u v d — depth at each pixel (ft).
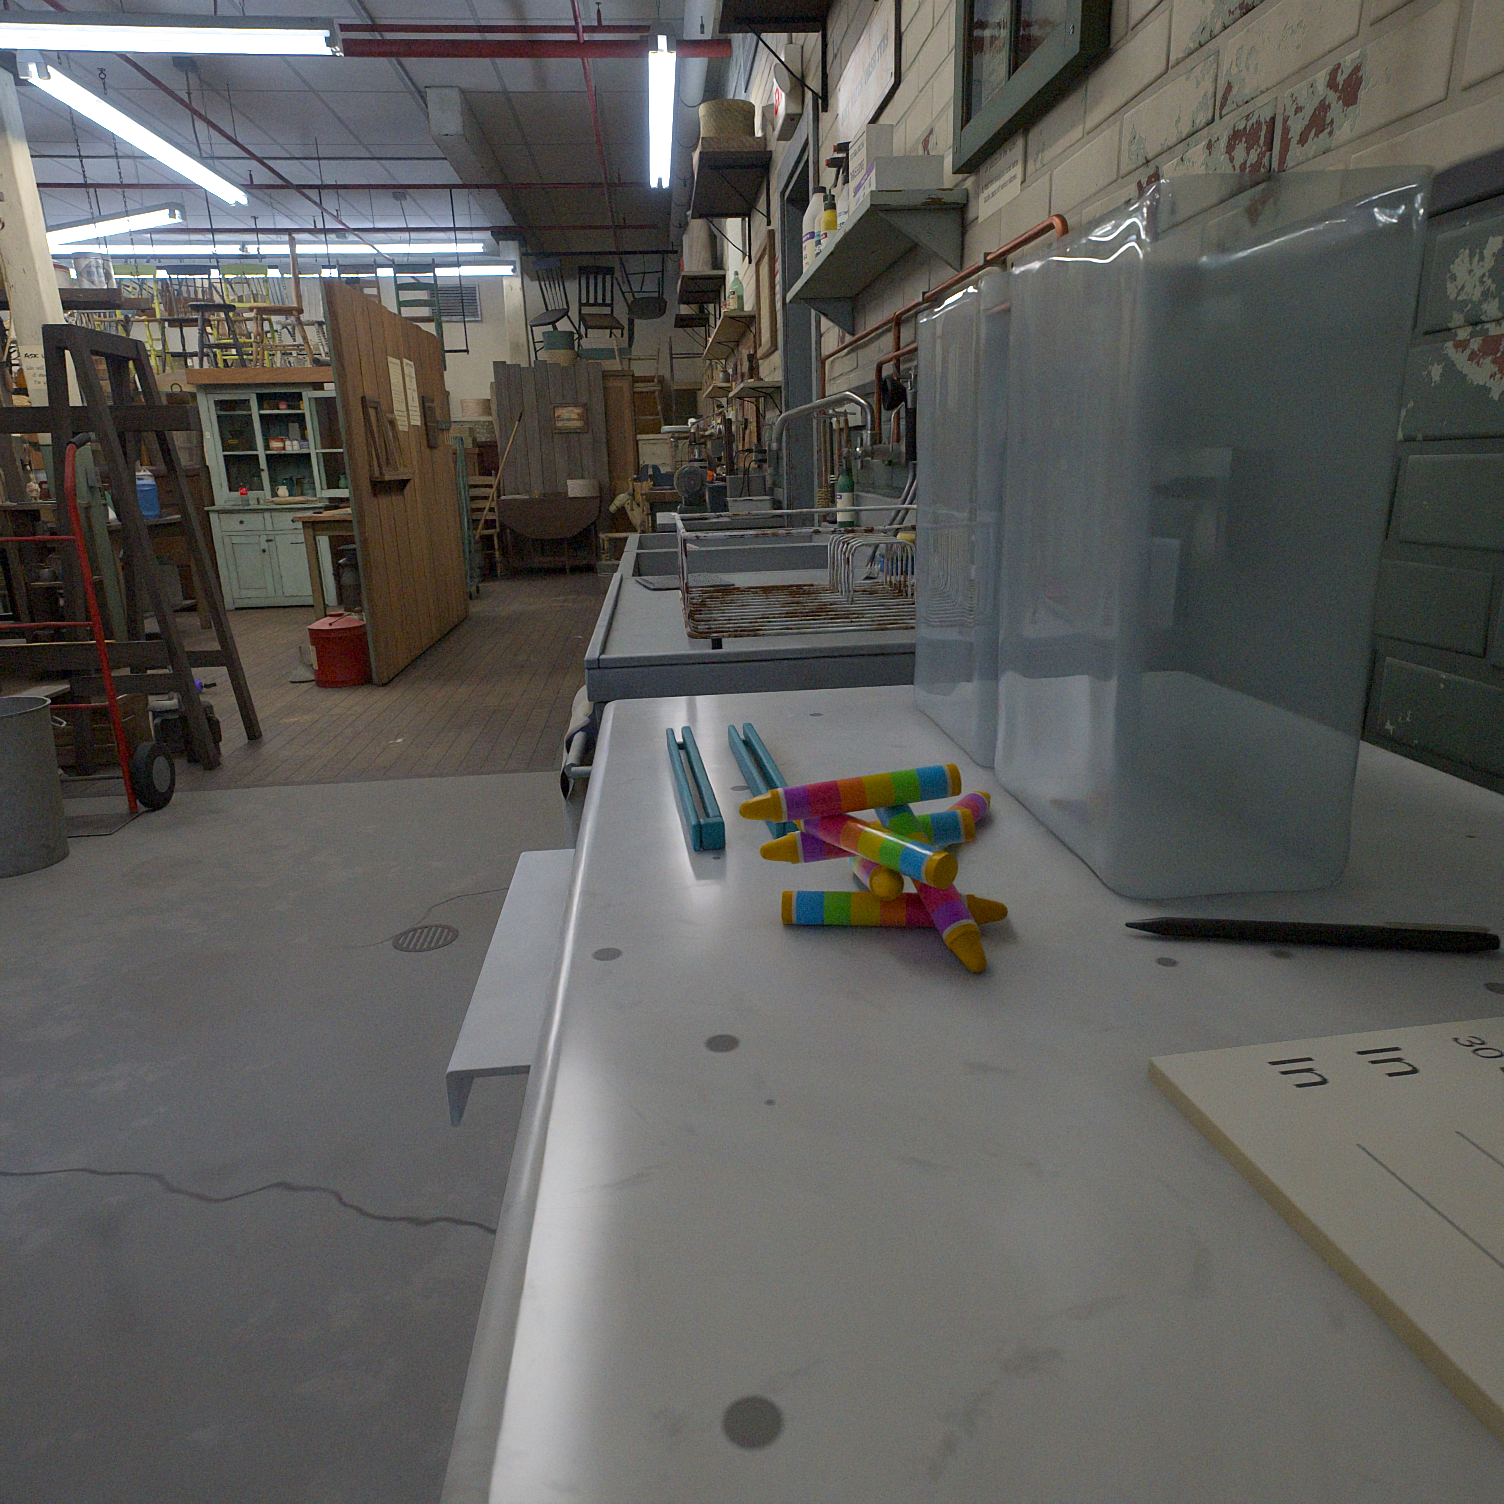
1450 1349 0.806
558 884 1.952
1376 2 2.749
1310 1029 1.278
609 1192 1.034
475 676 18.596
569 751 4.282
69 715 13.480
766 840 1.955
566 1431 0.787
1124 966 1.442
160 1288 4.901
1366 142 2.813
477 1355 0.871
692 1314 0.886
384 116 25.246
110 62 21.787
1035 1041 1.268
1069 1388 0.808
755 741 2.431
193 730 13.162
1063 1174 1.038
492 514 35.077
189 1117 6.164
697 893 1.729
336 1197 5.436
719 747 2.593
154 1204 5.455
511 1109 6.098
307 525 21.167
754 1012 1.354
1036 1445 0.764
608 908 1.683
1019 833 1.946
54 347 11.996
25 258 19.060
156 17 14.826
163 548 28.050
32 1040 7.085
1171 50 3.766
